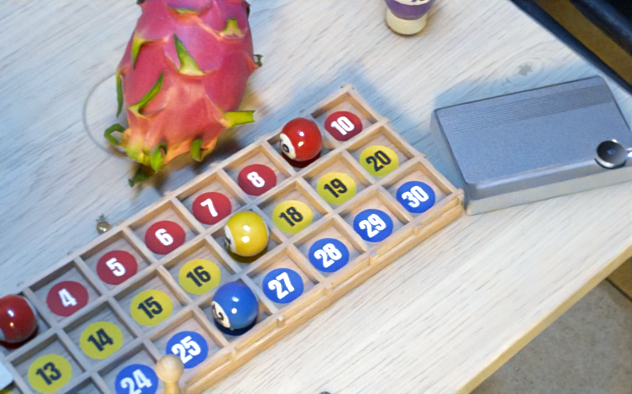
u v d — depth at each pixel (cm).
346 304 75.9
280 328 73.6
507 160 80.0
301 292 74.8
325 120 81.6
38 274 73.9
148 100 76.3
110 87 83.9
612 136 81.4
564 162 80.1
